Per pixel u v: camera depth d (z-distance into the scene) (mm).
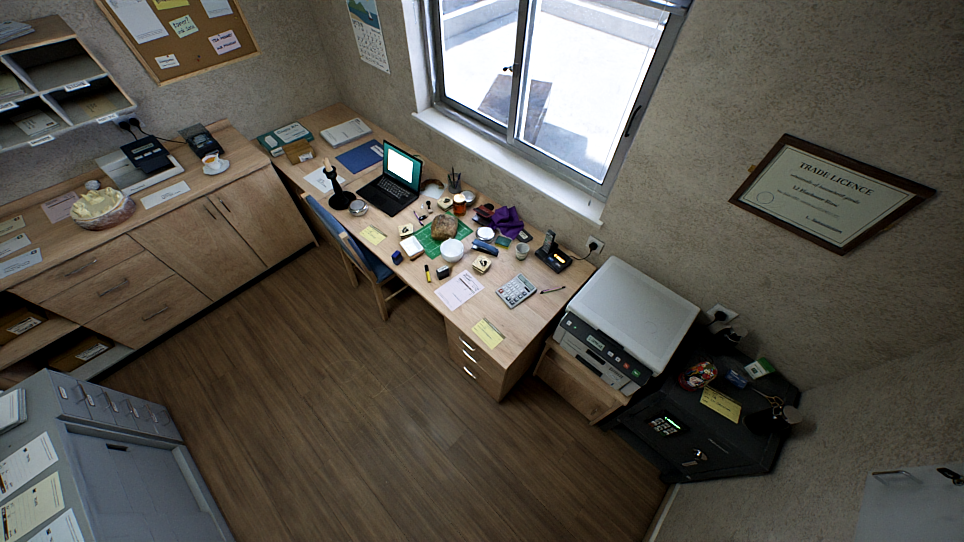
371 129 2459
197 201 1886
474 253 1810
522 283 1677
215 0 1842
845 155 875
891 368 1076
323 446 1917
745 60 898
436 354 2245
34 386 1405
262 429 1961
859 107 809
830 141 879
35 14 1465
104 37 1639
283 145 2244
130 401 1775
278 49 2190
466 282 1698
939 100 724
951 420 815
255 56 2121
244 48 2051
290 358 2210
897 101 764
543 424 2007
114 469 1419
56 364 1947
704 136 1073
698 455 1411
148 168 1831
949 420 819
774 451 1228
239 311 2401
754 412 1306
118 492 1352
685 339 1552
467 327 1557
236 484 1804
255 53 2100
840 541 853
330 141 2323
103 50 1659
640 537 1707
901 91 751
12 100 1361
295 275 2589
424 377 2155
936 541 610
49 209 1743
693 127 1079
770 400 1333
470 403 2068
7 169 1649
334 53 2325
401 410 2037
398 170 2044
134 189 1810
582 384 1759
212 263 2150
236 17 1938
